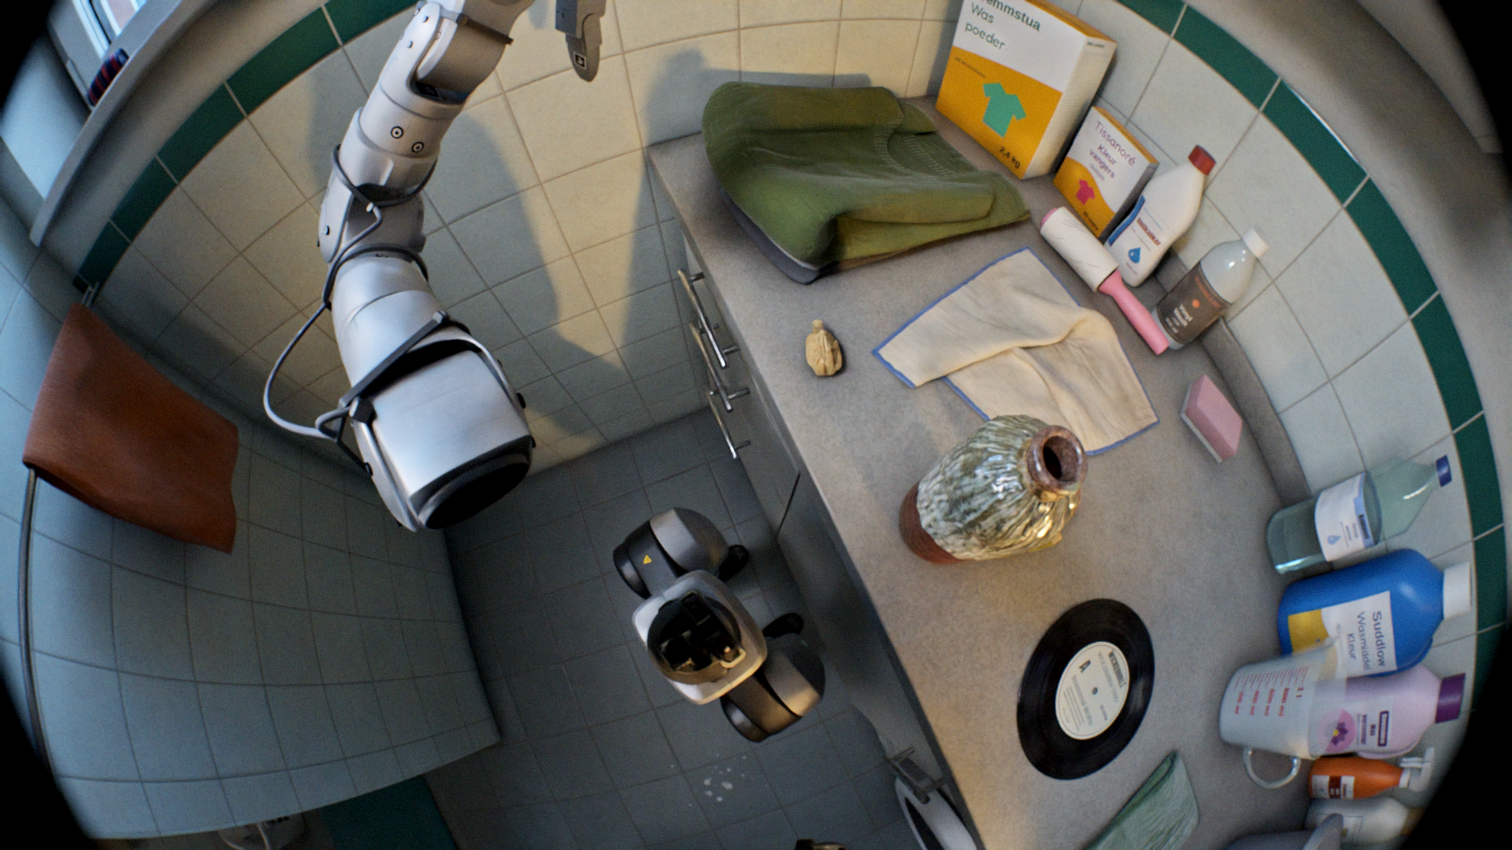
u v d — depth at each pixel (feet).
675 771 3.034
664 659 1.223
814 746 3.132
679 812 2.846
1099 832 0.651
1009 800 0.771
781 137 1.548
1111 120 1.322
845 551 1.142
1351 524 0.540
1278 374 1.032
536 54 1.269
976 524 0.701
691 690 1.329
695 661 1.246
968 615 1.026
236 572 1.305
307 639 1.649
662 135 1.843
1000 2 1.294
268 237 1.167
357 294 0.572
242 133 0.771
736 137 1.486
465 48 0.526
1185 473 1.150
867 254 1.443
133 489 0.613
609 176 1.920
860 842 2.658
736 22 1.461
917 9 1.588
